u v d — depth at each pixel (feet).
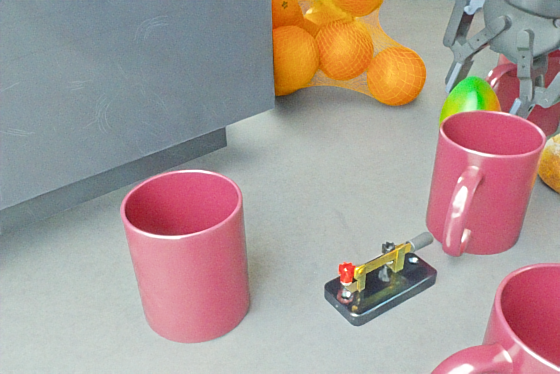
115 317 1.331
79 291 1.410
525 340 1.097
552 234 1.559
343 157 1.956
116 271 1.472
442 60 2.747
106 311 1.349
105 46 1.351
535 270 0.988
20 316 1.341
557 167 1.668
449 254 1.393
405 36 3.078
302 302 1.358
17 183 1.354
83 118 1.394
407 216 1.649
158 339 1.270
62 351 1.247
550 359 1.109
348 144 2.036
